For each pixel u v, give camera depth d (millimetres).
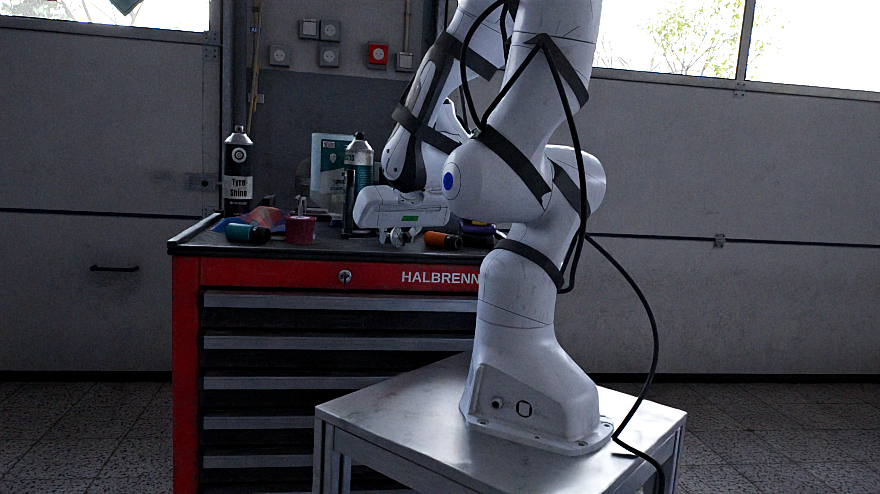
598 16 791
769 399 3335
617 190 3235
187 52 2812
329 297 1205
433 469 779
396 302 1227
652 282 3351
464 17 963
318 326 1241
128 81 2794
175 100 2837
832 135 3372
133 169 2858
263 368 1355
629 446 825
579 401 838
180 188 2903
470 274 1275
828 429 2999
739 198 3349
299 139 3007
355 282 1241
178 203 2913
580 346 3349
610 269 3302
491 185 796
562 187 850
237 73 2911
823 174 3402
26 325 2898
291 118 2985
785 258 3451
